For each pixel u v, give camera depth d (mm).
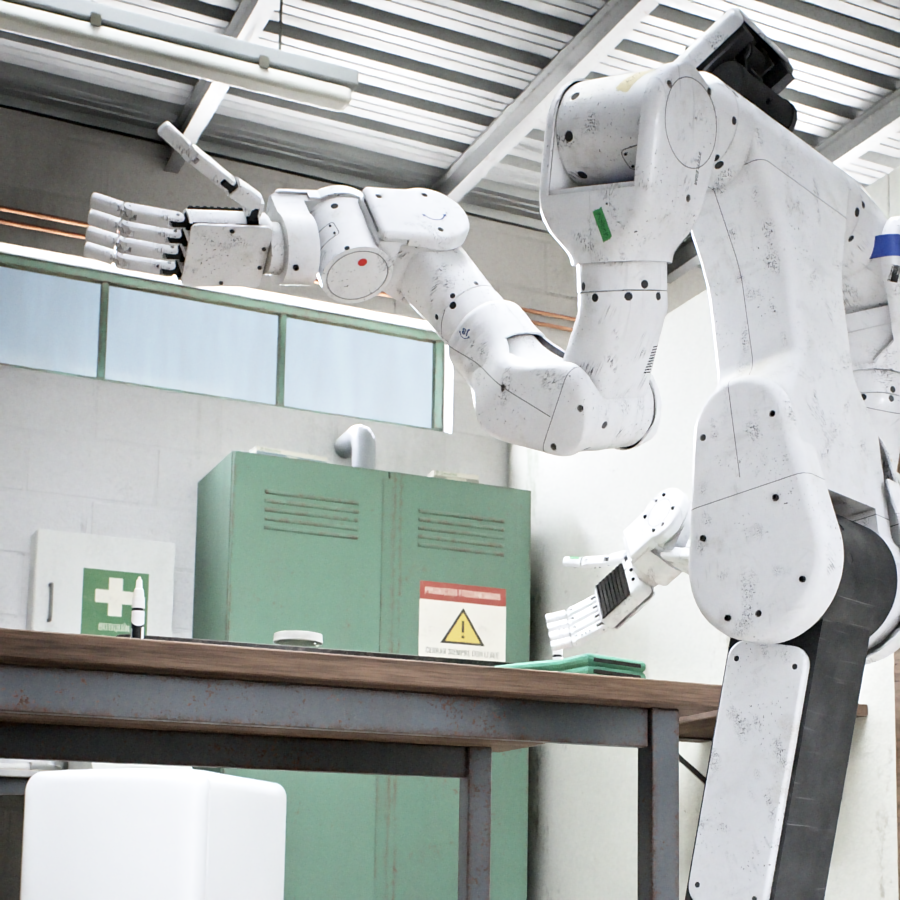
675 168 1462
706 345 4570
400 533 5058
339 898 4834
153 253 1560
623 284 1490
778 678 1546
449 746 2497
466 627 5129
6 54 4770
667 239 1492
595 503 5129
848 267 1798
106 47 3702
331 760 2404
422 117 5119
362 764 2427
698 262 5985
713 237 1629
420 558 5080
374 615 4986
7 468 4955
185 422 5235
